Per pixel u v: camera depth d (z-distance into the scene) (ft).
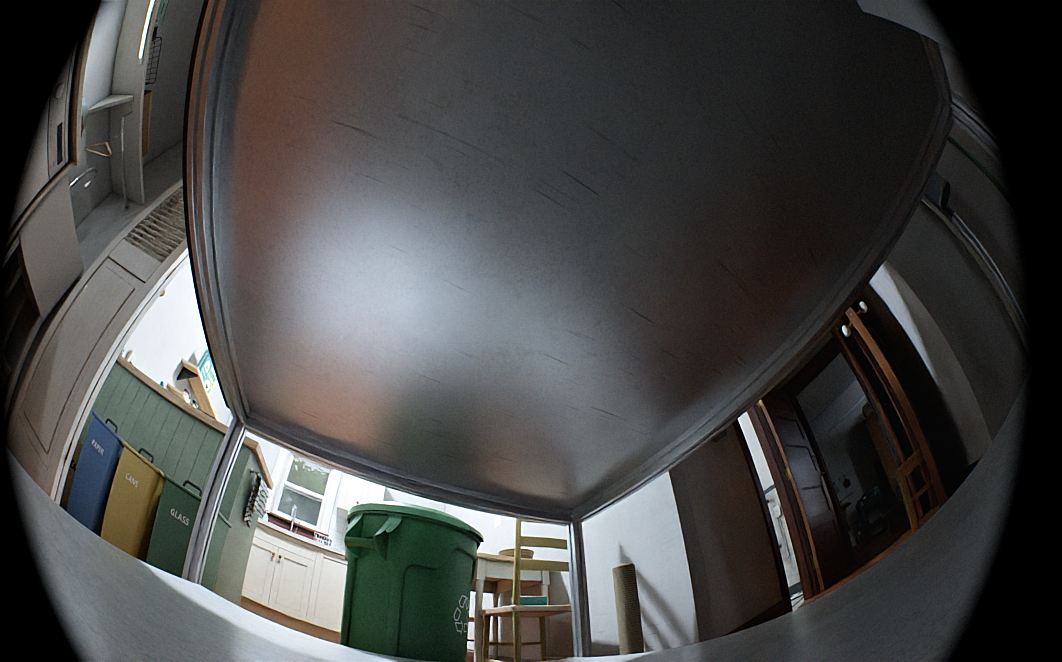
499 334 1.923
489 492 3.418
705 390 2.317
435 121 1.149
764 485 9.778
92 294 1.305
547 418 2.484
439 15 0.853
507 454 2.847
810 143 1.026
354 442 2.776
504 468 3.029
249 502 3.818
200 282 1.377
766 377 2.061
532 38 0.933
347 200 1.348
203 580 2.000
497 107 1.123
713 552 3.617
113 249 1.682
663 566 3.602
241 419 2.372
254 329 1.851
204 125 0.815
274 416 2.565
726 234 1.456
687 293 1.720
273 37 0.756
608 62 0.982
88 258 1.518
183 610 0.546
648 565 3.831
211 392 7.558
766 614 3.214
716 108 1.043
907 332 1.944
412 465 3.023
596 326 1.887
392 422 2.532
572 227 1.484
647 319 1.851
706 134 1.132
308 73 0.921
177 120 3.294
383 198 1.360
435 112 1.124
